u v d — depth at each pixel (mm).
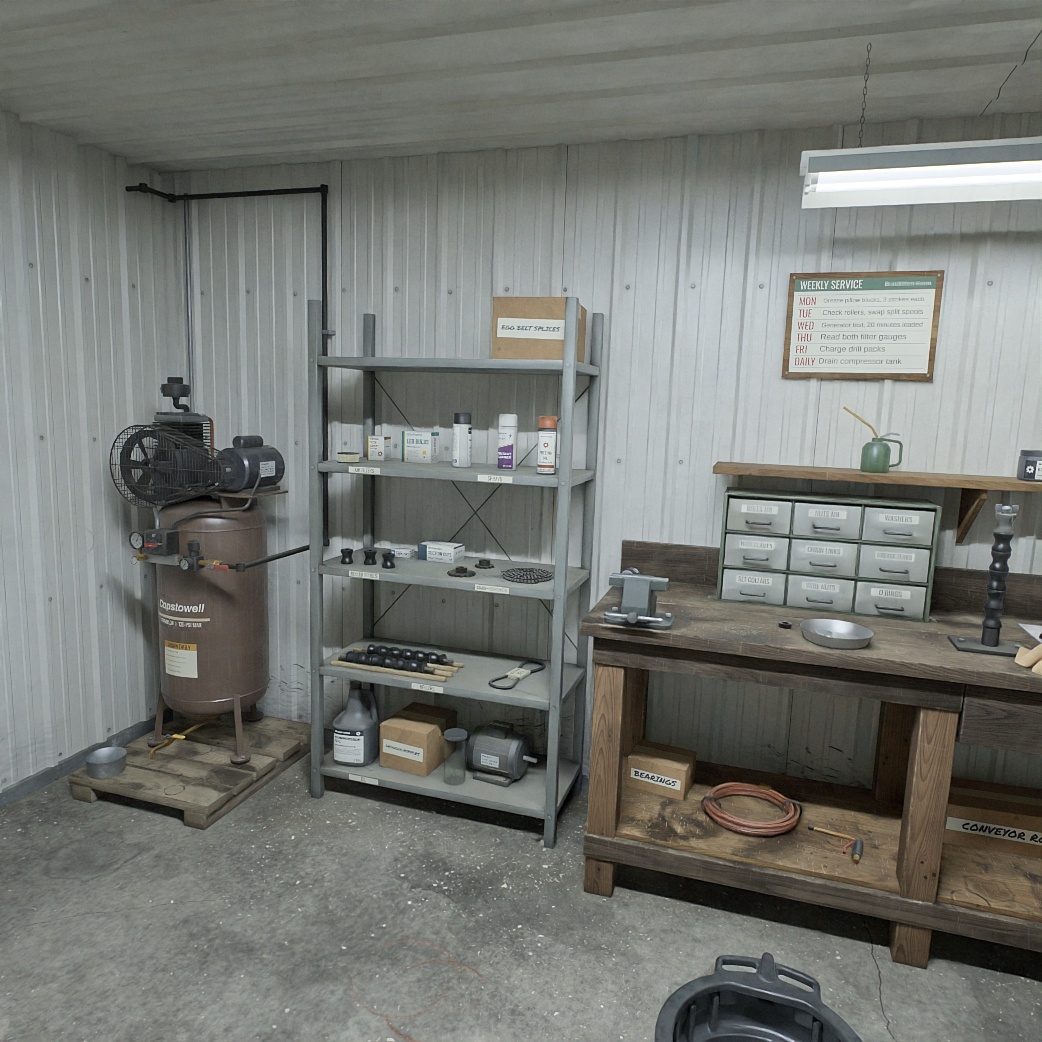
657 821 2365
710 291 2601
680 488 2719
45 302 2733
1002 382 2376
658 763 2517
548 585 2532
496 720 2822
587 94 2225
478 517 2943
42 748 2866
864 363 2462
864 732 2638
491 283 2828
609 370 2722
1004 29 1788
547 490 2851
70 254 2819
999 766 2505
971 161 1681
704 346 2631
